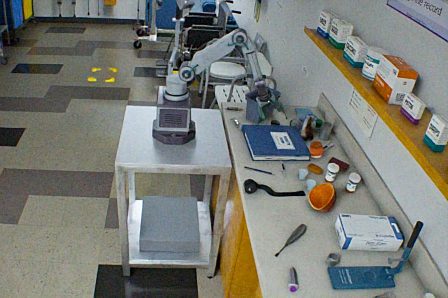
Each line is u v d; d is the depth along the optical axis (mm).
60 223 2508
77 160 3098
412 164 1404
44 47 5088
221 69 3772
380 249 1379
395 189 1513
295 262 1311
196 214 2380
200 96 4256
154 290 2166
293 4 2861
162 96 1859
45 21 6011
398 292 1223
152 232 2216
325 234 1438
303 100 2632
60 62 4702
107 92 4138
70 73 4457
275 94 2140
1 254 2218
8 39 5004
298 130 2076
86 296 2071
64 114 3673
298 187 1665
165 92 1841
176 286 2208
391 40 1558
